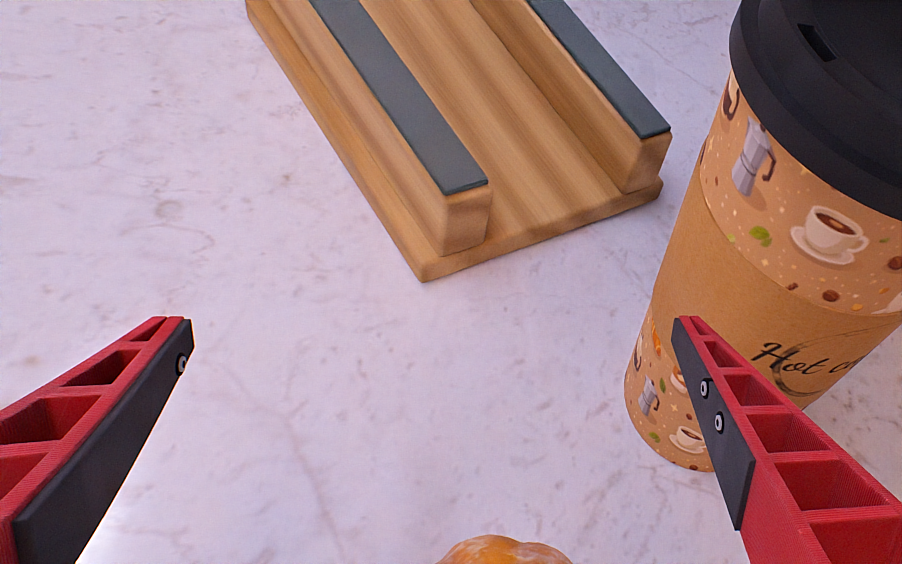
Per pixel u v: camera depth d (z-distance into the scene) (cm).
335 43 27.4
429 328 26.4
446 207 24.8
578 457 25.3
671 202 34.0
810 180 15.3
